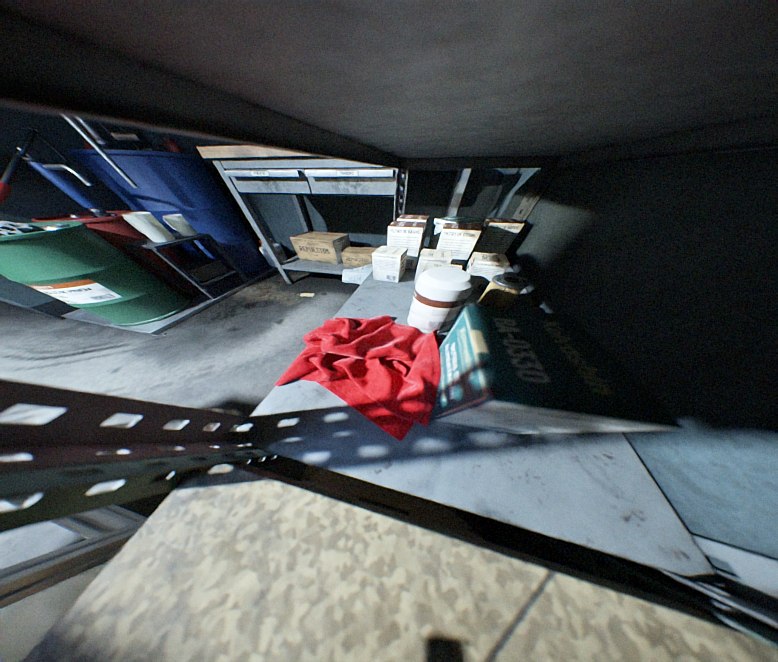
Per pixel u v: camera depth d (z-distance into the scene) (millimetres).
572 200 401
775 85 112
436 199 1135
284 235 1609
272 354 863
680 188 220
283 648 105
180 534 138
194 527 141
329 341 265
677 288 200
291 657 103
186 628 109
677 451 171
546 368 122
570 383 113
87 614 113
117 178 930
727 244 174
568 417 108
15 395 82
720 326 166
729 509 140
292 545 134
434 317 296
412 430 210
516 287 333
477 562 128
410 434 207
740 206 172
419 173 1045
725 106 145
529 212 570
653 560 139
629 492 169
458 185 687
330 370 244
